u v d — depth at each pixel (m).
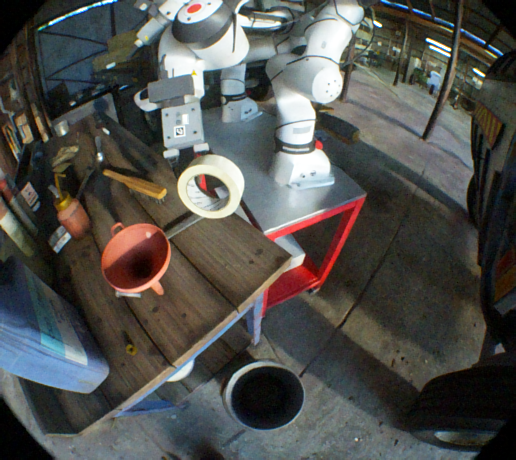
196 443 0.712
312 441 0.745
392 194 1.966
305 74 0.429
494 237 0.532
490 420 0.201
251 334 0.932
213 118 1.041
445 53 6.920
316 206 0.658
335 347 1.104
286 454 0.696
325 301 1.291
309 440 0.750
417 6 3.048
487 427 0.193
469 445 0.296
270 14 0.435
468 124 5.061
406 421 0.618
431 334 1.095
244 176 0.734
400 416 0.772
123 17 3.295
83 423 0.192
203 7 0.202
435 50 7.280
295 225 0.641
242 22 0.415
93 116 1.086
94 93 1.430
